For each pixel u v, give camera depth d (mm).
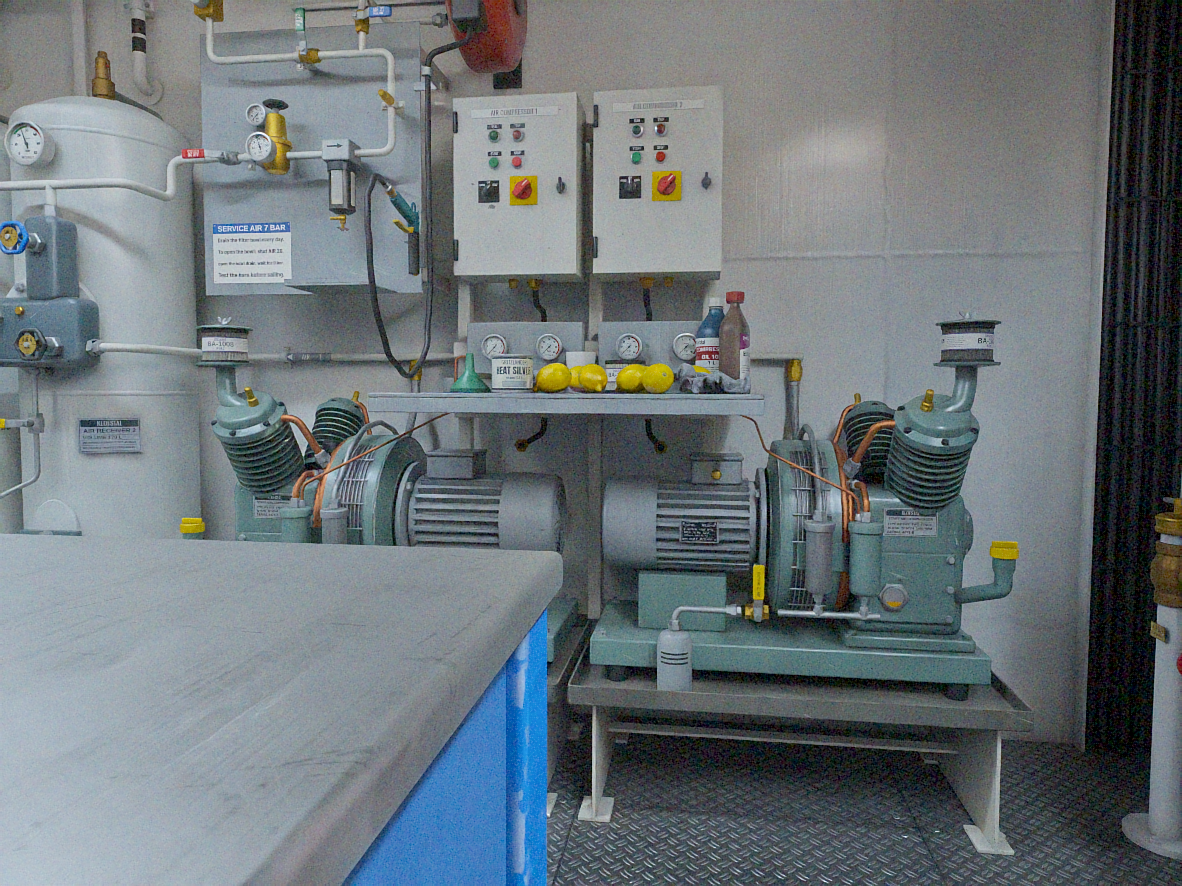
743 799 1767
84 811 89
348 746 105
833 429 2103
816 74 2059
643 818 1686
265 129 1880
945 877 1487
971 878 1485
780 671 1689
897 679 1657
